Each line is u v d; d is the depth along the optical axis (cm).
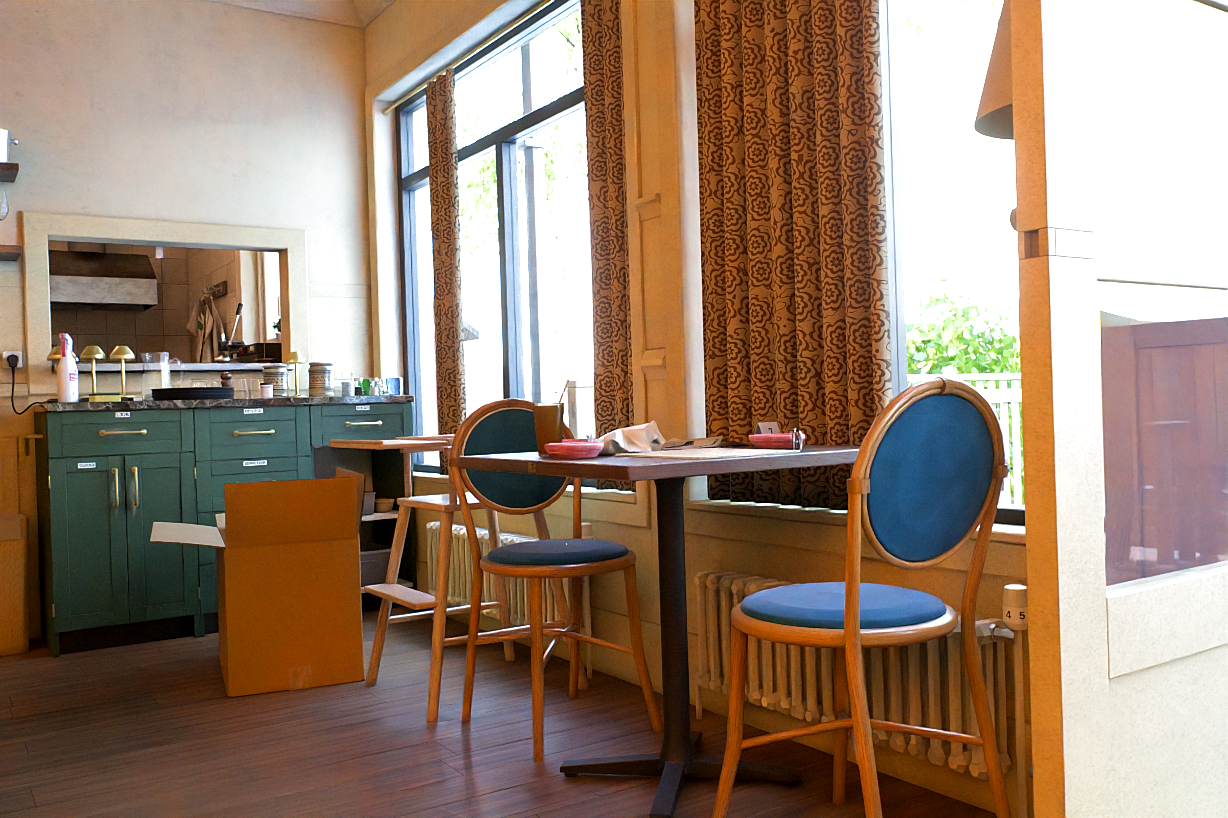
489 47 410.8
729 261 281.4
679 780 224.0
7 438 410.5
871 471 167.1
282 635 322.3
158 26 444.5
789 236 268.0
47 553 386.9
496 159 408.6
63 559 378.4
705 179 289.1
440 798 229.1
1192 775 137.3
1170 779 134.3
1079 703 122.3
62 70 424.1
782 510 262.5
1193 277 139.5
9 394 409.9
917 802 218.5
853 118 246.9
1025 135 122.3
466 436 286.0
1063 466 121.2
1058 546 120.5
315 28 481.9
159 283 811.5
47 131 420.9
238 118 462.3
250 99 465.2
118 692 327.2
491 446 288.0
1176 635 134.1
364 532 489.5
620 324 329.4
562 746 261.7
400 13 457.9
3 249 391.8
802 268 261.5
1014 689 208.4
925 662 215.7
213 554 407.2
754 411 275.9
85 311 782.5
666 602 233.9
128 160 437.3
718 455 205.3
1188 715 136.9
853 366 247.0
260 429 418.1
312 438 429.2
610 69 329.3
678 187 295.4
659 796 217.4
